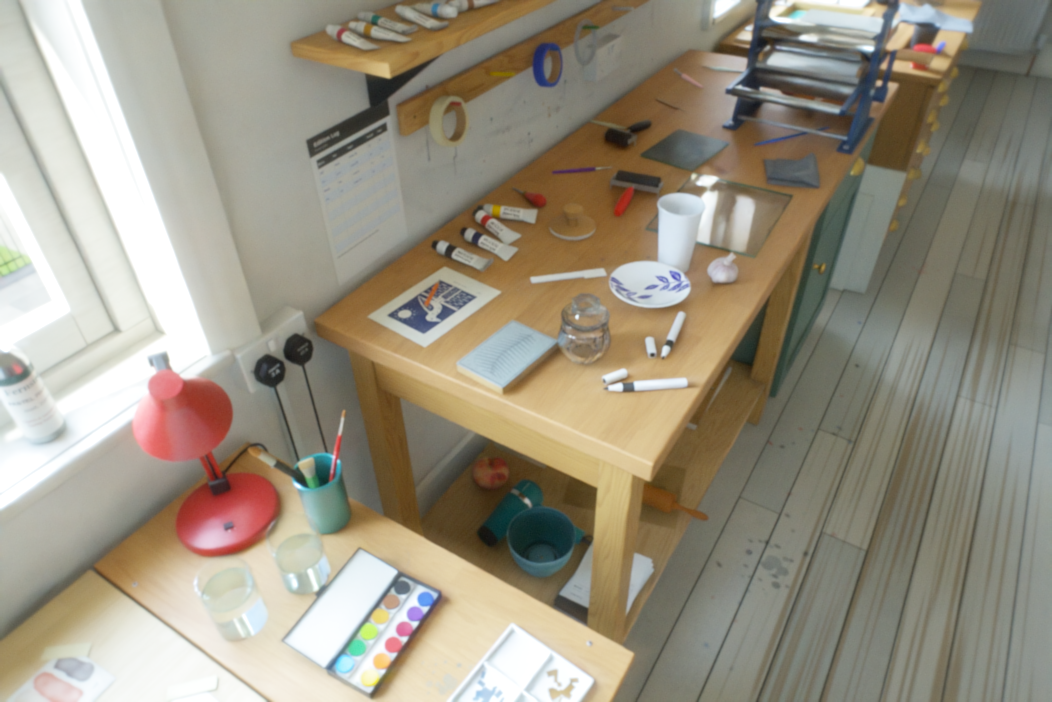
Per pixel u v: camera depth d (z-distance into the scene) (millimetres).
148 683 968
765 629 1832
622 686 1726
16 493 974
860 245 2849
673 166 1815
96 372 1163
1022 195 3550
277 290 1282
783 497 2151
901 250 3183
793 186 1725
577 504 1914
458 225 1605
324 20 1174
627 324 1323
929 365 2596
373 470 1739
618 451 1090
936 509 2110
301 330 1307
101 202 1090
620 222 1606
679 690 1716
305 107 1200
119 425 1071
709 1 2548
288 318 1278
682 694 1709
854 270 2906
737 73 2319
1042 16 4559
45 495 1003
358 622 1014
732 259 1384
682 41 2504
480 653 994
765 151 1875
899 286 2974
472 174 1681
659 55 2375
